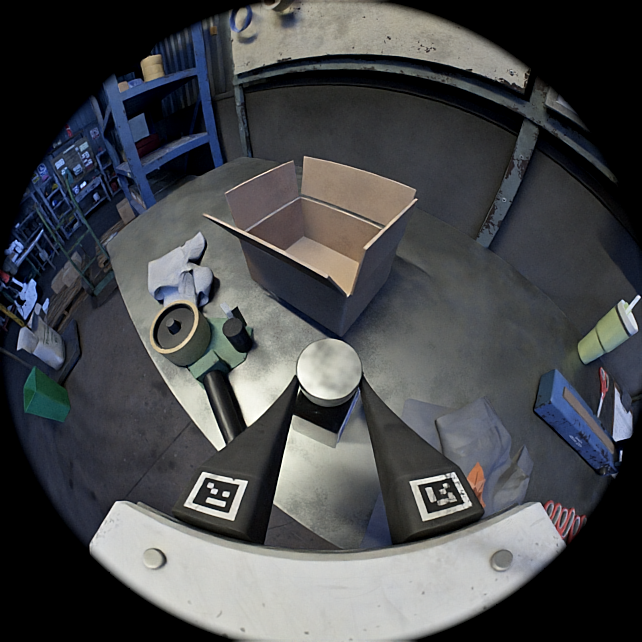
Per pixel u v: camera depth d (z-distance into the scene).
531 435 0.248
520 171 0.277
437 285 0.406
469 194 0.440
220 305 0.379
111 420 0.913
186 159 1.079
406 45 0.172
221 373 0.294
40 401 0.554
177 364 0.308
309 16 0.158
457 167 0.408
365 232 0.357
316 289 0.292
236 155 0.866
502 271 0.441
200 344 0.311
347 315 0.306
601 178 0.140
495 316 0.372
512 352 0.332
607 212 0.147
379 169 0.561
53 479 0.480
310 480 0.245
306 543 0.699
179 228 0.515
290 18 0.169
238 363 0.322
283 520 0.764
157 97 0.612
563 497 0.155
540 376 0.302
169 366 0.318
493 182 0.367
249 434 0.083
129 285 0.413
